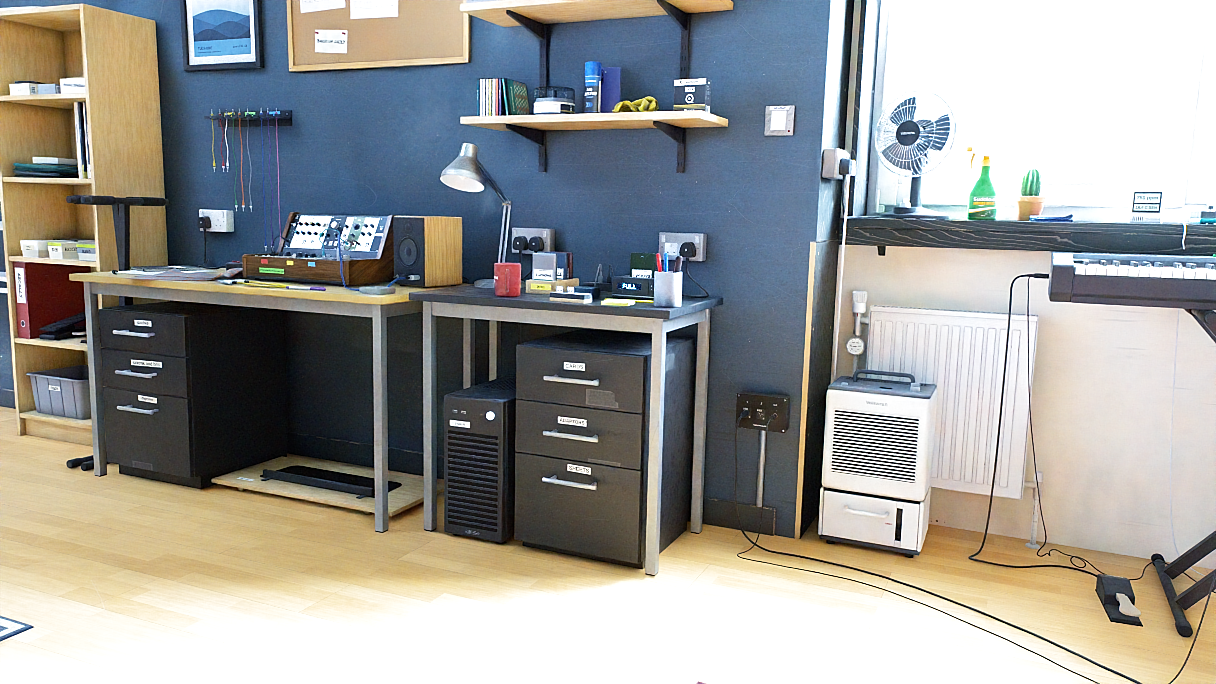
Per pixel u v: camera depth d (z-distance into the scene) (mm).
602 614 2293
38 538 2742
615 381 2500
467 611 2294
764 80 2733
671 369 2659
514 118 2800
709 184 2842
